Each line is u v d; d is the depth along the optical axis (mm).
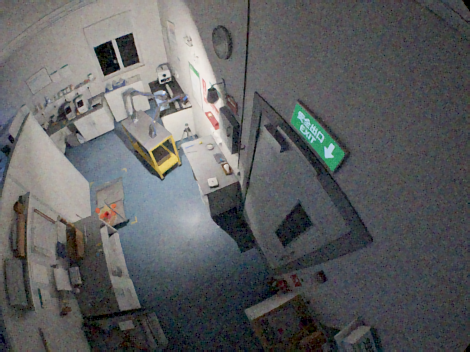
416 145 355
